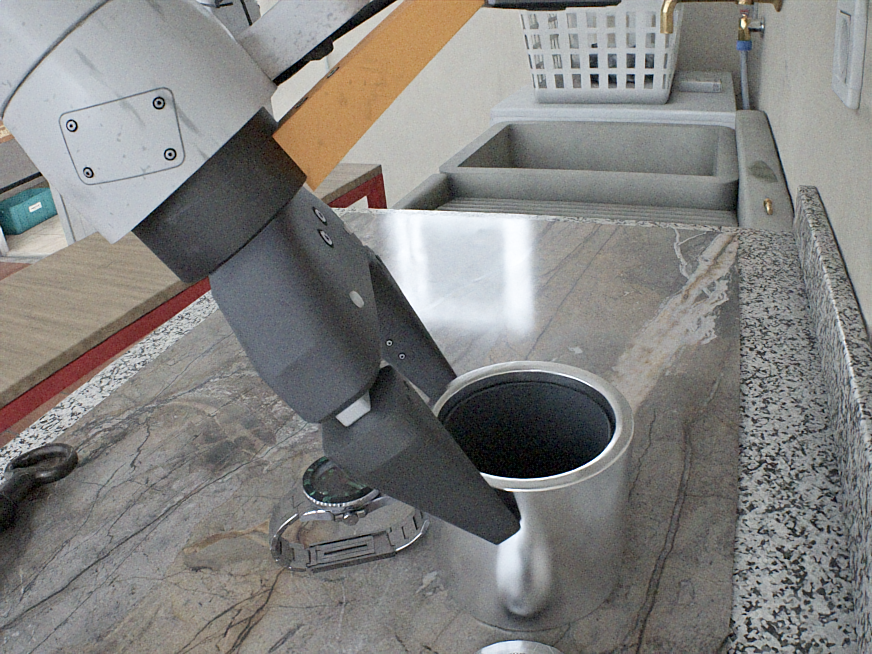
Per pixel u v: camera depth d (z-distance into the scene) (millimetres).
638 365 466
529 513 253
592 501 257
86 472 418
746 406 417
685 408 417
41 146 180
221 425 453
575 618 289
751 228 736
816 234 520
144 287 828
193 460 421
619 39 1407
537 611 281
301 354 189
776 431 392
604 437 294
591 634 284
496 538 252
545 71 1508
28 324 771
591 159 1411
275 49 216
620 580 308
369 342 202
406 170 2494
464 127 2330
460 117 2317
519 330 525
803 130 735
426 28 198
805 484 349
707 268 588
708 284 561
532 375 320
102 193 185
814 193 605
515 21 2086
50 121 173
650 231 674
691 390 433
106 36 168
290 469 406
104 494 398
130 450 436
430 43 200
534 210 1060
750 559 311
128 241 997
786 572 300
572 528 260
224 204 197
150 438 446
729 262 595
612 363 472
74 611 316
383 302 297
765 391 428
